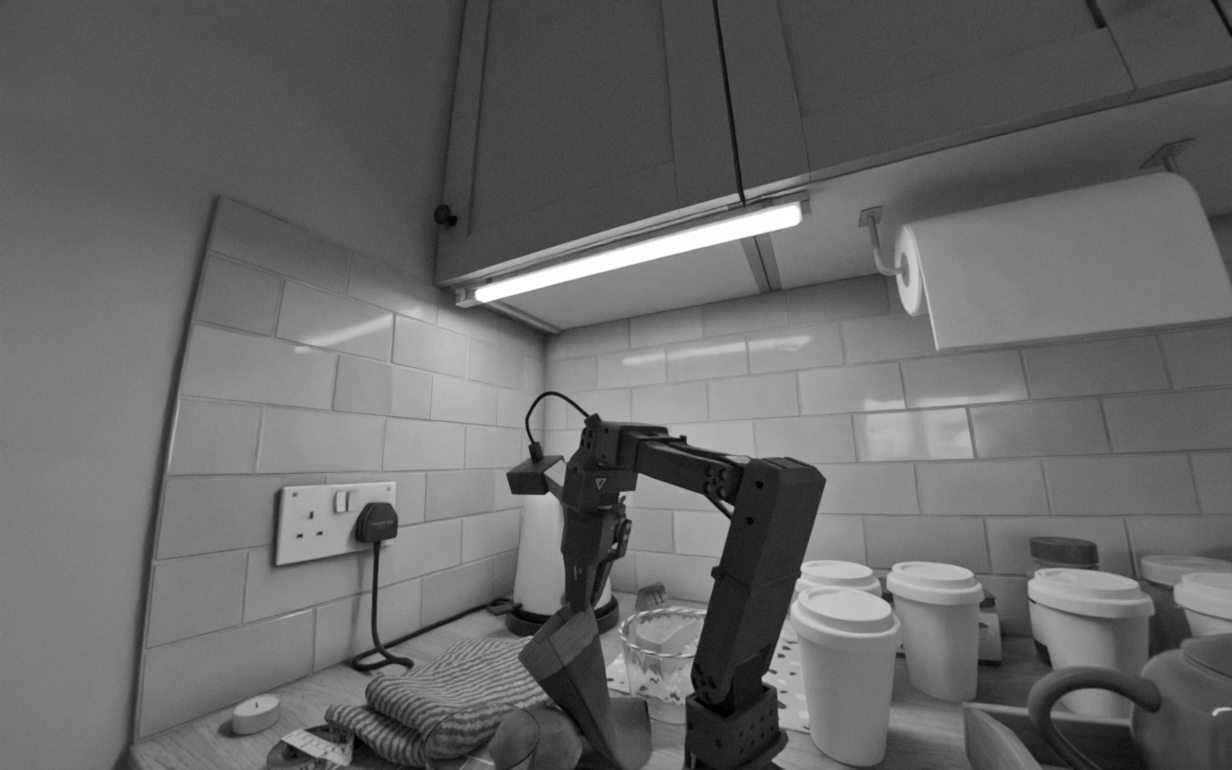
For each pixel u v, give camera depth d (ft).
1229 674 0.567
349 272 1.750
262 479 1.369
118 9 1.107
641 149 1.704
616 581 2.465
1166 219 1.008
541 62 2.134
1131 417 1.496
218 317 1.300
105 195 1.077
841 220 1.595
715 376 2.398
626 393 2.658
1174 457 1.412
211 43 1.336
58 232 0.986
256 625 1.286
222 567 1.229
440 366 2.157
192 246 1.266
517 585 1.972
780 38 1.454
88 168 1.045
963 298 1.230
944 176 1.310
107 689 0.965
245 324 1.372
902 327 1.976
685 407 2.453
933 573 1.321
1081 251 1.097
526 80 2.165
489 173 2.163
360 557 1.647
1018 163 1.228
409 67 2.165
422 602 1.881
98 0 1.065
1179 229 0.990
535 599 1.864
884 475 1.906
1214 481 1.342
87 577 0.970
